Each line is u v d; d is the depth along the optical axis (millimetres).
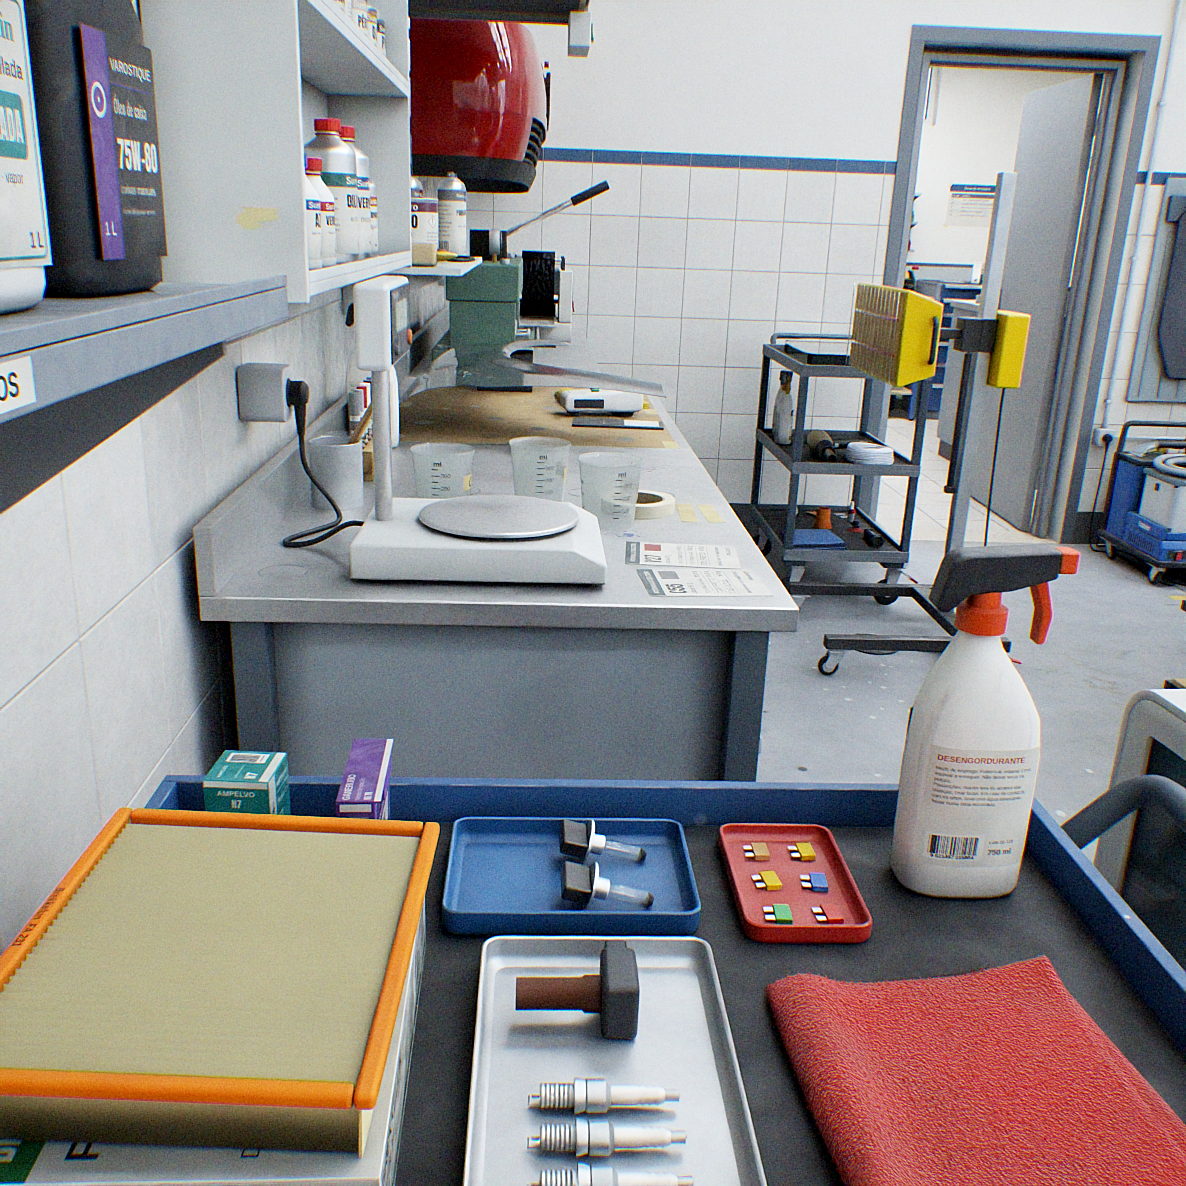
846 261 4698
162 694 1199
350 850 687
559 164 4533
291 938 601
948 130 8304
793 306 4748
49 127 586
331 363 2144
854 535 4352
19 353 387
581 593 1308
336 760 1376
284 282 786
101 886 638
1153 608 4259
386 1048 521
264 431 1626
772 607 1284
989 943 785
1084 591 4436
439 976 729
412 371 3161
